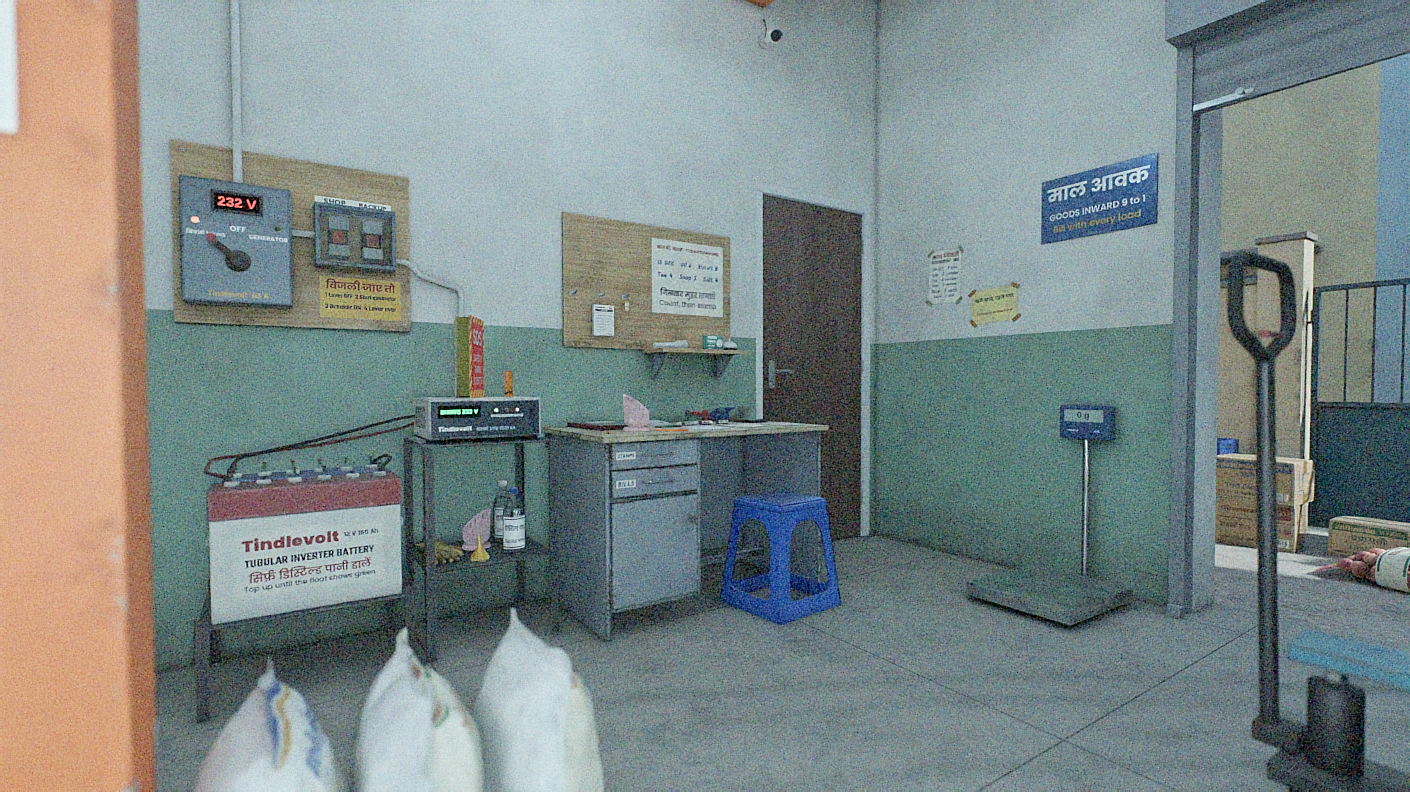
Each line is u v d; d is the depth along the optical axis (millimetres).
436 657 2223
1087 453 2939
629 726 1794
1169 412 2724
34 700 734
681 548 2543
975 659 2225
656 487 2475
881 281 3999
